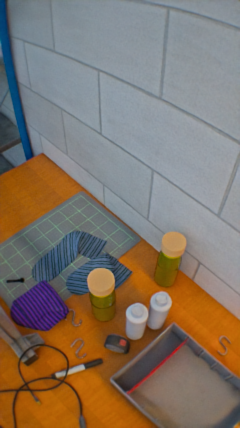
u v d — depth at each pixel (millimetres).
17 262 924
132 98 672
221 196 629
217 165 592
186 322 812
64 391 681
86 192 1123
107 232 1005
